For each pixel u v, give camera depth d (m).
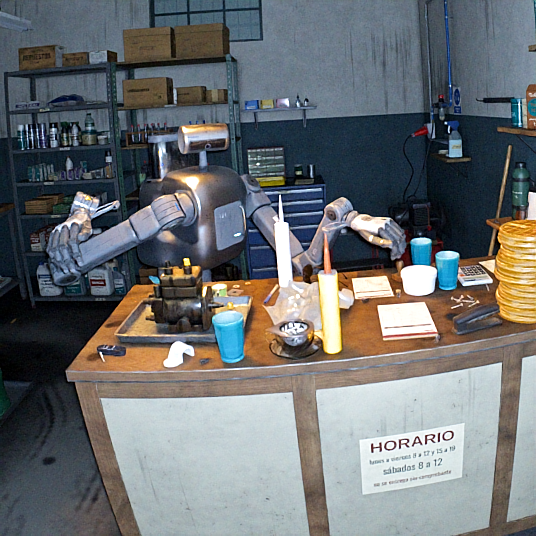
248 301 1.456
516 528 1.237
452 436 1.184
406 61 4.192
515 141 2.506
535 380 1.207
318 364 1.100
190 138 1.853
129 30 3.479
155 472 1.081
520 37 2.365
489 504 1.221
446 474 1.191
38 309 3.414
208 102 3.542
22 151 3.360
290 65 4.062
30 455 1.730
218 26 3.576
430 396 1.167
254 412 1.107
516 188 2.252
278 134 4.081
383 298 1.471
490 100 2.791
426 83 4.112
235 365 1.088
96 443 1.049
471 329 1.201
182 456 1.088
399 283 1.589
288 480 1.130
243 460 1.110
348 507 1.159
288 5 4.031
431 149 4.084
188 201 1.788
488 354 1.175
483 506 1.218
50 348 2.793
